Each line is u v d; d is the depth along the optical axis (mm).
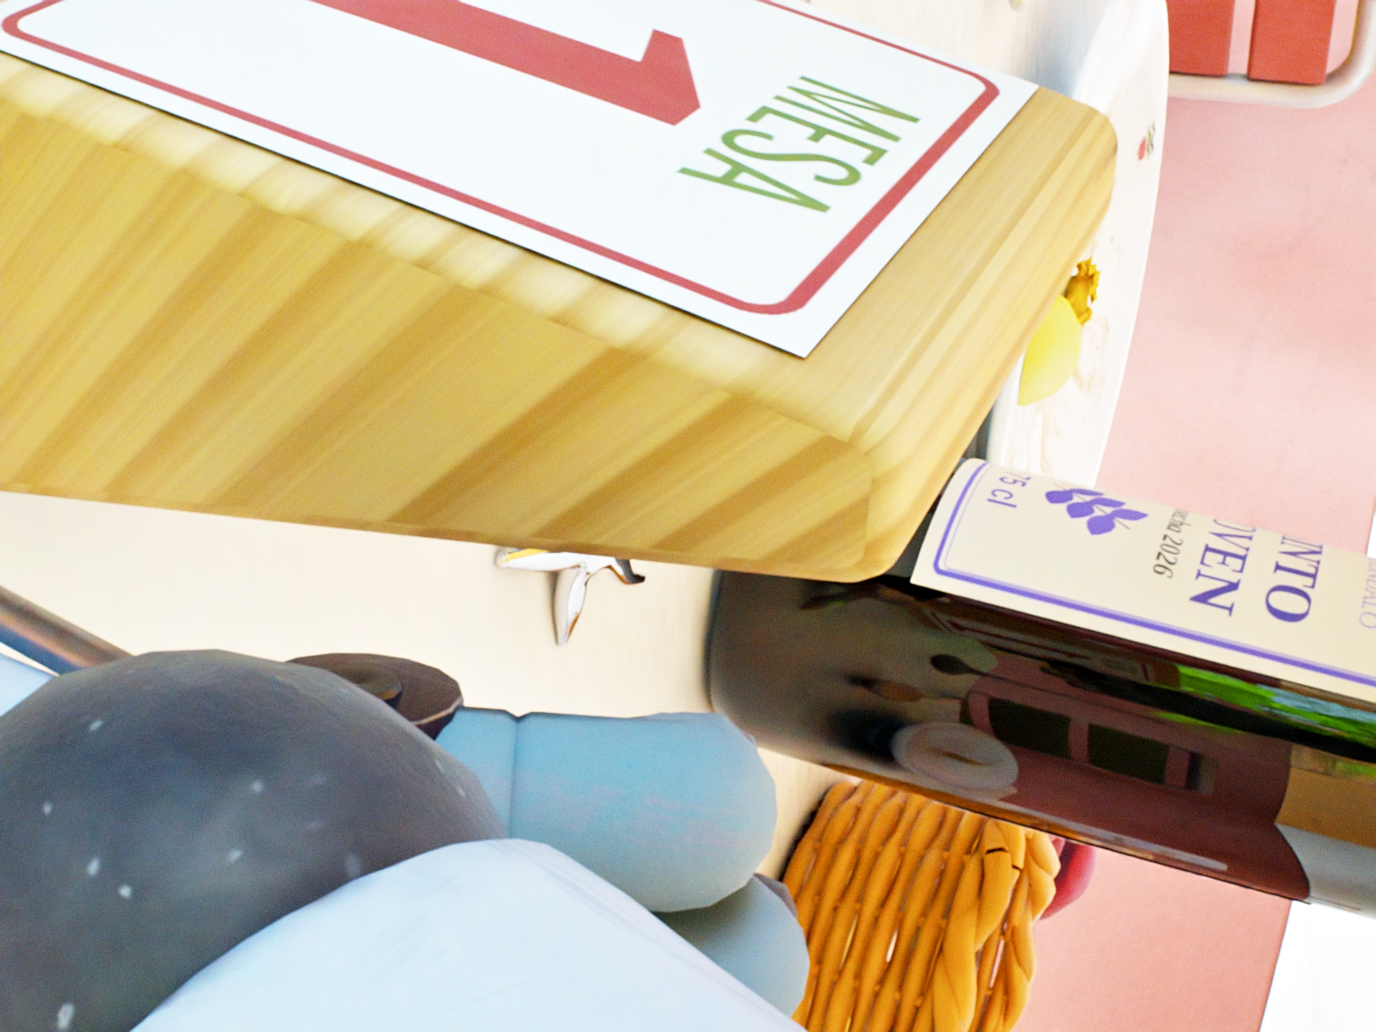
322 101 127
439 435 121
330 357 122
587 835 110
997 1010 603
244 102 125
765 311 114
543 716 113
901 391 110
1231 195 1639
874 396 109
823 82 148
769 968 120
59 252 129
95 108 122
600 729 112
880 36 161
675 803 110
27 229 129
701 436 112
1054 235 139
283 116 124
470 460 121
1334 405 1387
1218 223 1601
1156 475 1331
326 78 131
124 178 122
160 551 187
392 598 240
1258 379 1417
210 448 132
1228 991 978
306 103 126
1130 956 1002
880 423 107
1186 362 1438
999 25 494
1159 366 1436
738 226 123
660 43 149
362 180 118
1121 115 651
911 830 479
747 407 109
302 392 125
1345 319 1477
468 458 121
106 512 176
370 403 122
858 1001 458
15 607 61
